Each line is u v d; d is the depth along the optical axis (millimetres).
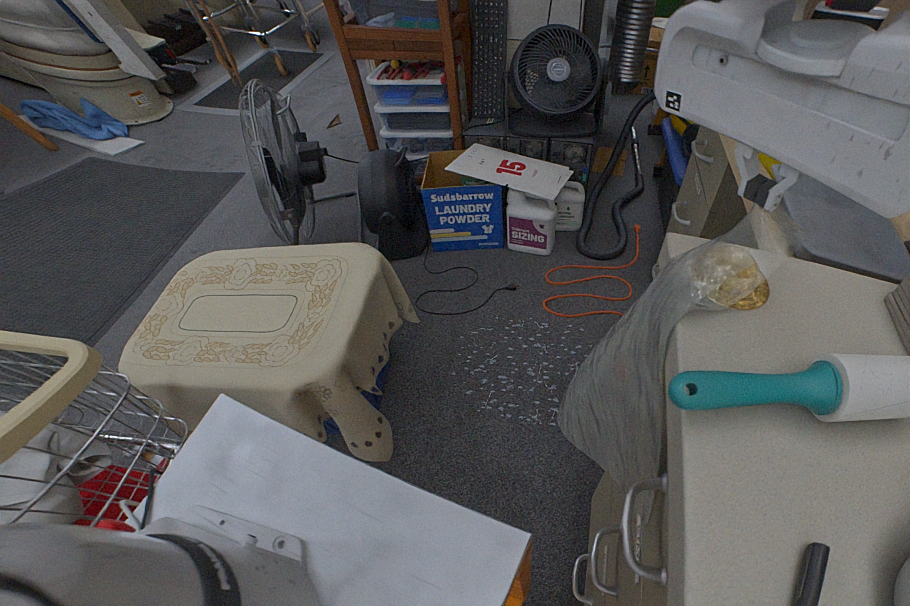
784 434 294
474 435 1240
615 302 1516
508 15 1261
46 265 1488
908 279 342
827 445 292
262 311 956
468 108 1563
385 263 1061
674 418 315
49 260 1503
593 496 1060
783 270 381
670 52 230
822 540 257
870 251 543
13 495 593
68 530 167
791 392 273
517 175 1388
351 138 2062
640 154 2065
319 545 369
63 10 1836
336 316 936
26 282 1435
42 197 1690
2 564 145
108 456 720
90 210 1678
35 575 146
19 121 1801
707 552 251
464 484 1169
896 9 870
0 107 1766
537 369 1359
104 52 1942
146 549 194
